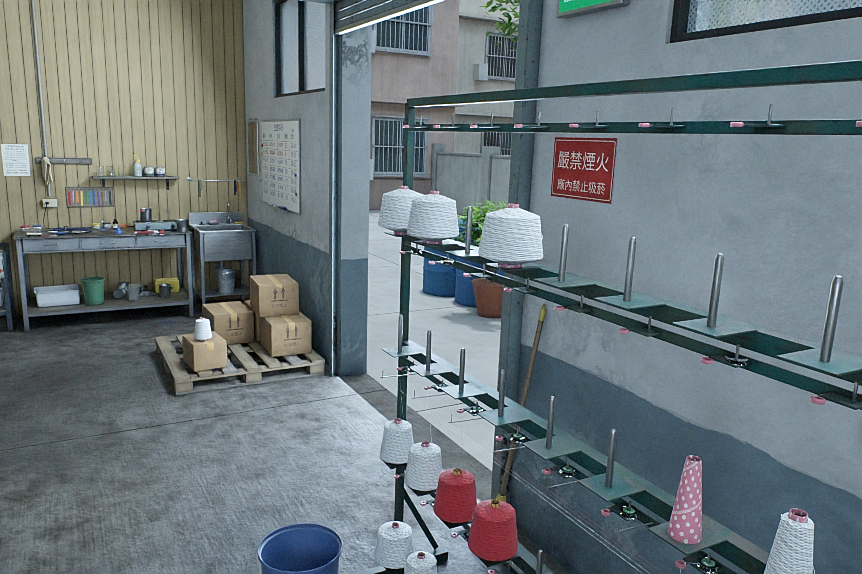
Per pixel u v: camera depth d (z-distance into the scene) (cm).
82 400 457.6
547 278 167.9
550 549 300.6
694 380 223.9
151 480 355.8
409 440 253.5
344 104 479.3
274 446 399.9
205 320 488.2
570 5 257.5
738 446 210.8
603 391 262.9
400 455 251.7
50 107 635.8
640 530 250.8
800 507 194.0
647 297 152.2
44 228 653.7
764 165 196.1
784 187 191.2
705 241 216.0
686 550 131.4
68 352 554.8
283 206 613.7
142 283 707.1
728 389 212.5
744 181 202.2
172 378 504.6
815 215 183.9
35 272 657.7
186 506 332.2
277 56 616.7
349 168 491.0
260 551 241.2
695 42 213.9
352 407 462.2
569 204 272.5
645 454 245.8
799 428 192.5
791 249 190.7
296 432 419.9
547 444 173.5
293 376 513.3
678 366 229.4
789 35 186.6
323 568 232.0
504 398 207.8
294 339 527.5
